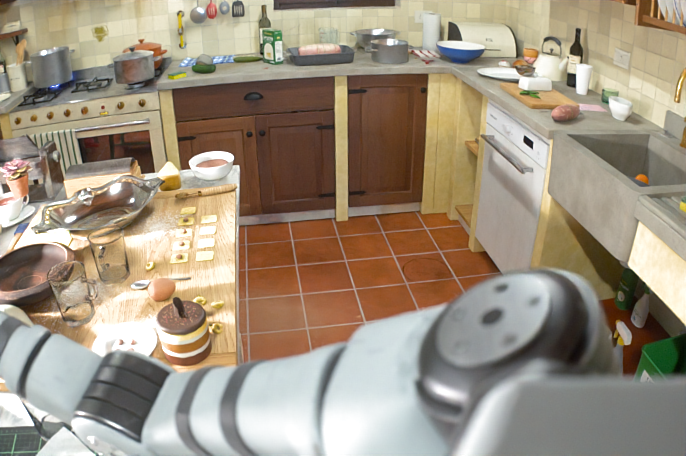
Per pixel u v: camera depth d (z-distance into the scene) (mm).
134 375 406
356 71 2760
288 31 3193
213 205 1391
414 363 266
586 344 209
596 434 124
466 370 225
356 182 3096
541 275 251
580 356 206
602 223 1599
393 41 2977
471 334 239
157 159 2836
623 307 2189
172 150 2839
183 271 1119
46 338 426
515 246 2322
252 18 3120
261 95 2774
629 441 120
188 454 364
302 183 3050
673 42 1803
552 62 2583
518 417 132
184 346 843
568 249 2104
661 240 1330
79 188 1489
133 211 1339
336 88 2819
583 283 241
